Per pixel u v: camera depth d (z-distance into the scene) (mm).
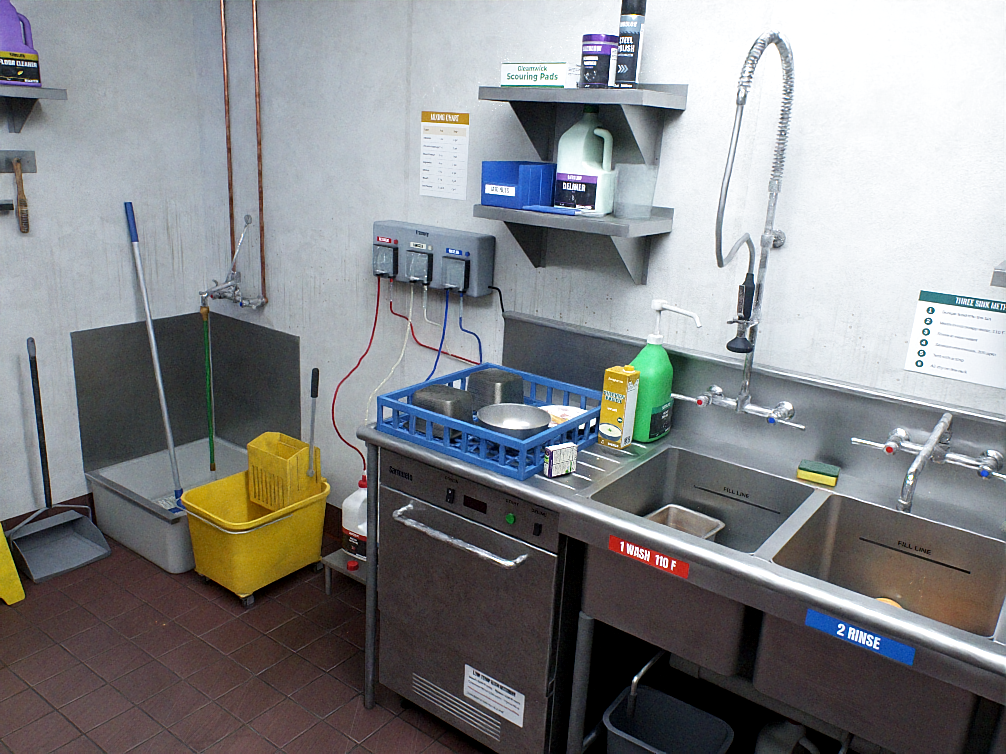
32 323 3183
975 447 1966
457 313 2892
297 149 3217
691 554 1718
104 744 2358
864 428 2109
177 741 2382
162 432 3733
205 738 2398
